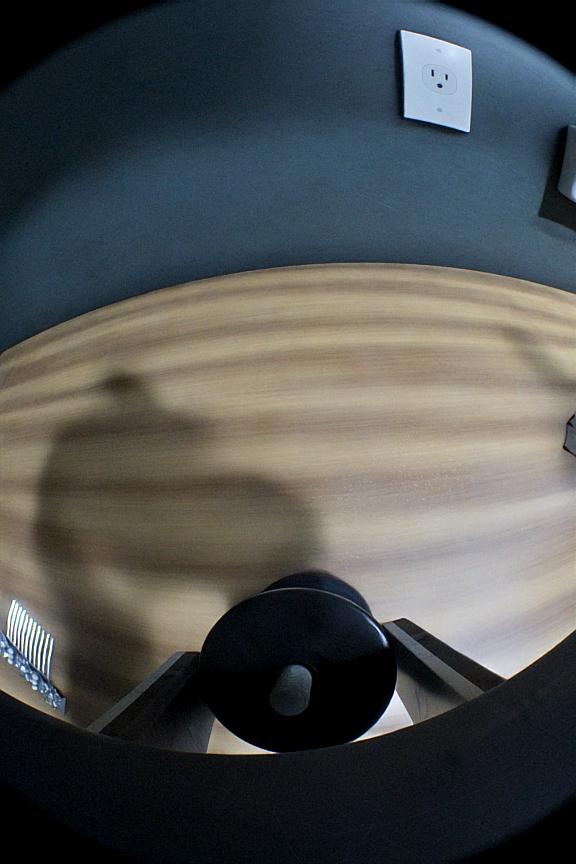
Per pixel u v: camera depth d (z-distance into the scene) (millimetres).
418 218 247
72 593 158
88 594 159
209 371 238
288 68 101
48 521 186
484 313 254
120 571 167
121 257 265
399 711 115
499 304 262
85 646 139
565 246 223
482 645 127
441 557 158
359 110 142
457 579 150
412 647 53
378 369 226
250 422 212
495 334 239
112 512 187
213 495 189
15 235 181
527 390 207
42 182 141
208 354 248
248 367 236
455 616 139
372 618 65
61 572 166
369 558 163
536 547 149
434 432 197
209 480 194
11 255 201
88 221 211
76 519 186
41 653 131
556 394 203
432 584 151
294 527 176
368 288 277
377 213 247
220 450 204
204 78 101
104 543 177
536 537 152
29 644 133
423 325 247
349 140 174
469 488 176
